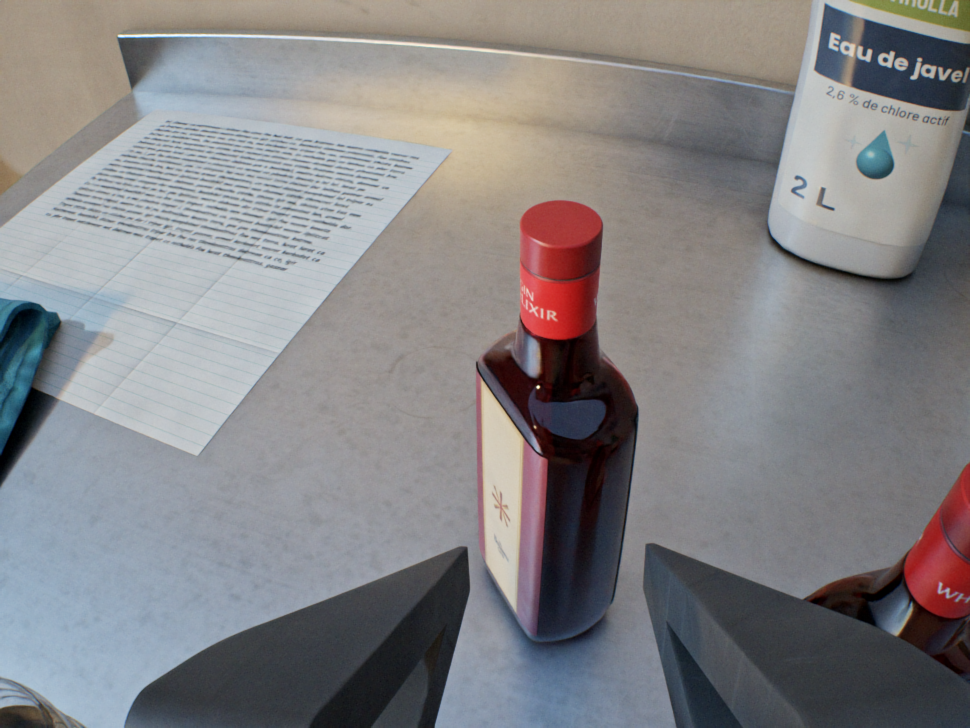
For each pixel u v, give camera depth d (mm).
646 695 272
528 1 532
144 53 647
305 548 325
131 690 277
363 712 84
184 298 449
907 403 368
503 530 262
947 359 389
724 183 519
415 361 404
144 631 296
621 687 275
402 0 561
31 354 395
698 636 101
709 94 519
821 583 299
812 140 403
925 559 134
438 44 562
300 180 539
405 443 365
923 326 409
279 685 76
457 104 593
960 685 63
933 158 374
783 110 507
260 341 419
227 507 341
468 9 551
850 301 426
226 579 314
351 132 587
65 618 299
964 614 133
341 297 443
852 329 409
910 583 139
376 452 362
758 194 508
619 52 538
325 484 349
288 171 549
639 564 313
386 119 600
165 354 415
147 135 610
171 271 469
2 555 321
